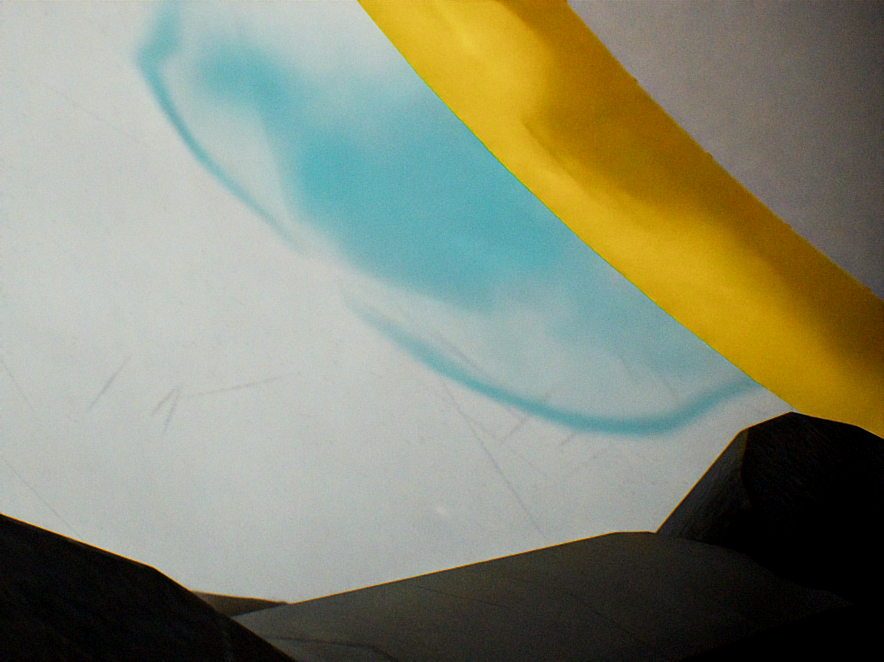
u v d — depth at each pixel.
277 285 0.254
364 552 0.295
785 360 0.142
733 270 0.138
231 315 0.264
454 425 0.260
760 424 0.056
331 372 0.264
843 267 0.137
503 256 0.228
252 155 0.237
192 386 0.282
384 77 0.216
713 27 0.131
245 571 0.317
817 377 0.142
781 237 0.136
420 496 0.277
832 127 0.134
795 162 0.134
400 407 0.262
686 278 0.140
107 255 0.267
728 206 0.136
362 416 0.268
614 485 0.254
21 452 0.322
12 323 0.292
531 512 0.267
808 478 0.054
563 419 0.247
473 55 0.133
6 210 0.270
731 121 0.133
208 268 0.258
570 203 0.140
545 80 0.133
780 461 0.054
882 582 0.051
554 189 0.140
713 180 0.135
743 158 0.134
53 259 0.274
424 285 0.240
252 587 0.320
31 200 0.265
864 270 0.136
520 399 0.248
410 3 0.132
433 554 0.287
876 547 0.053
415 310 0.245
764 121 0.134
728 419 0.233
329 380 0.265
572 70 0.132
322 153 0.230
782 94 0.133
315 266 0.248
